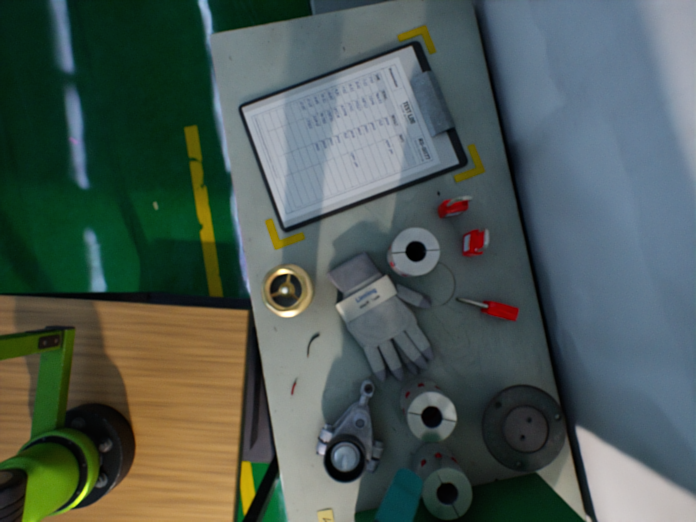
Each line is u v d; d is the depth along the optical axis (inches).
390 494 14.40
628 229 17.01
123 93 63.93
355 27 26.36
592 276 20.15
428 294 24.97
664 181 14.74
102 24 64.84
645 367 17.54
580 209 20.13
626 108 15.92
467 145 25.67
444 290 24.98
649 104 14.80
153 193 62.64
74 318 30.91
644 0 14.30
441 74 26.05
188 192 62.59
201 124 63.40
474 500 22.57
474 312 24.86
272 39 26.35
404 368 24.65
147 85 63.99
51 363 27.21
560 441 21.14
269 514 58.78
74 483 25.53
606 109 17.03
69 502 26.03
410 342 24.19
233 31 26.43
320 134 25.66
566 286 22.80
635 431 19.06
